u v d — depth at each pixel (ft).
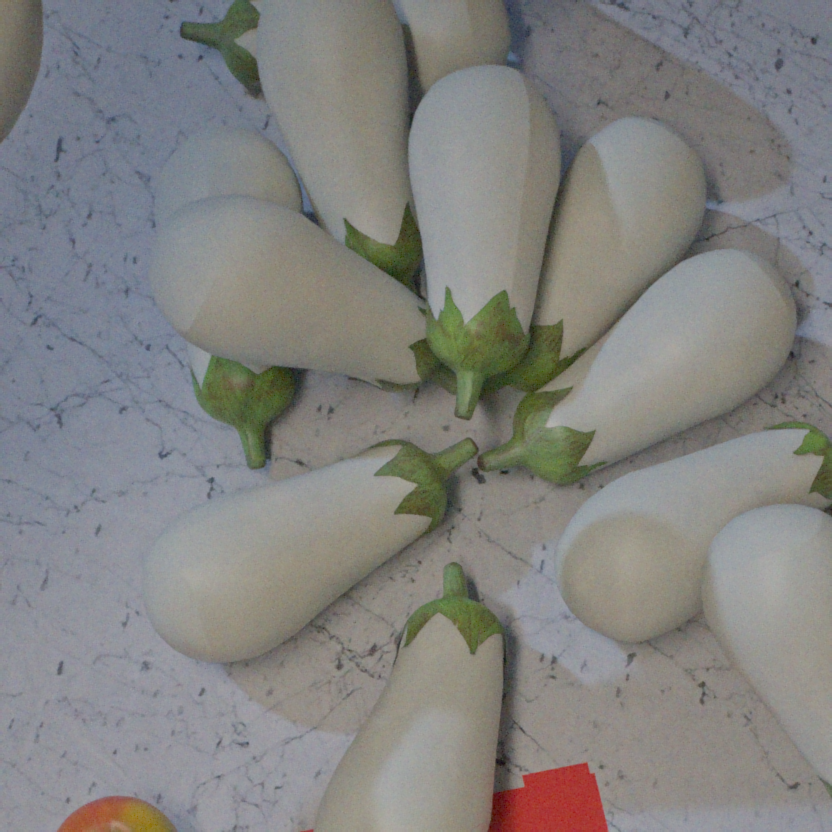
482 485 2.768
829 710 2.400
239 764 2.592
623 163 2.698
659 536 2.468
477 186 2.554
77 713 2.617
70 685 2.632
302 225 2.477
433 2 2.797
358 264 2.562
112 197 2.951
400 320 2.620
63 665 2.644
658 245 2.726
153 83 3.039
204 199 2.446
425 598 2.695
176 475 2.764
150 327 2.861
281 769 2.591
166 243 2.418
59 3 3.098
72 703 2.622
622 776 2.597
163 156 2.984
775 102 3.050
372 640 2.668
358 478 2.569
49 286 2.886
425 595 2.697
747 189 2.982
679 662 2.665
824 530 2.353
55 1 3.099
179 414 2.804
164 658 2.651
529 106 2.600
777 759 2.612
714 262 2.638
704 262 2.648
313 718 2.621
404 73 2.722
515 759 2.604
